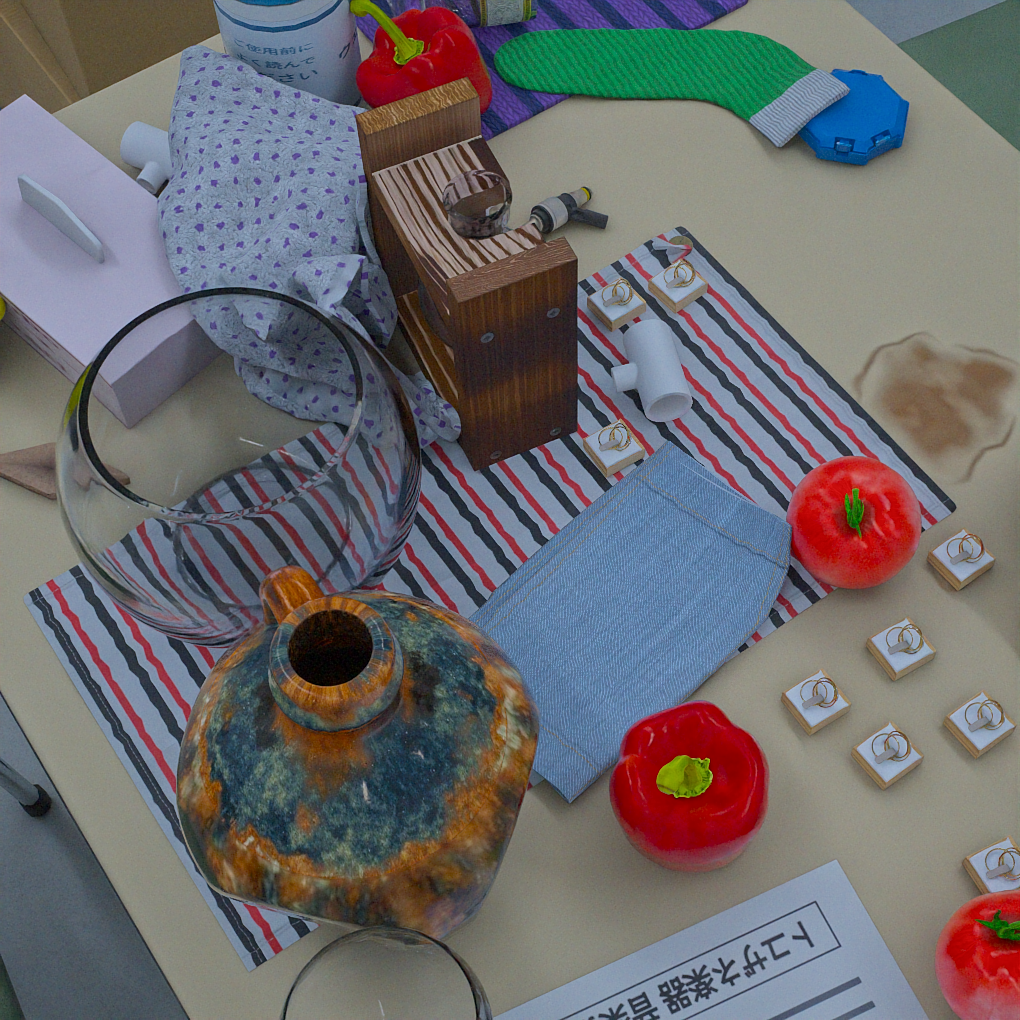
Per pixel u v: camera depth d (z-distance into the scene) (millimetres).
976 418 1060
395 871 758
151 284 1073
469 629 826
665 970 888
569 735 949
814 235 1140
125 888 921
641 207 1158
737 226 1146
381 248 1061
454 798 762
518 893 912
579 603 994
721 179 1168
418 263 970
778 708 963
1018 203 1149
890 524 953
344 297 1041
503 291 918
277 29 1099
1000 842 907
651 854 871
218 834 775
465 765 767
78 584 1019
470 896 781
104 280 1076
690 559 1007
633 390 1078
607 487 1042
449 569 1015
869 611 993
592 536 1017
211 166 1074
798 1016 873
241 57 1132
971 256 1126
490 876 784
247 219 1070
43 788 1708
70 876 1660
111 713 974
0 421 1083
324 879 757
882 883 909
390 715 747
